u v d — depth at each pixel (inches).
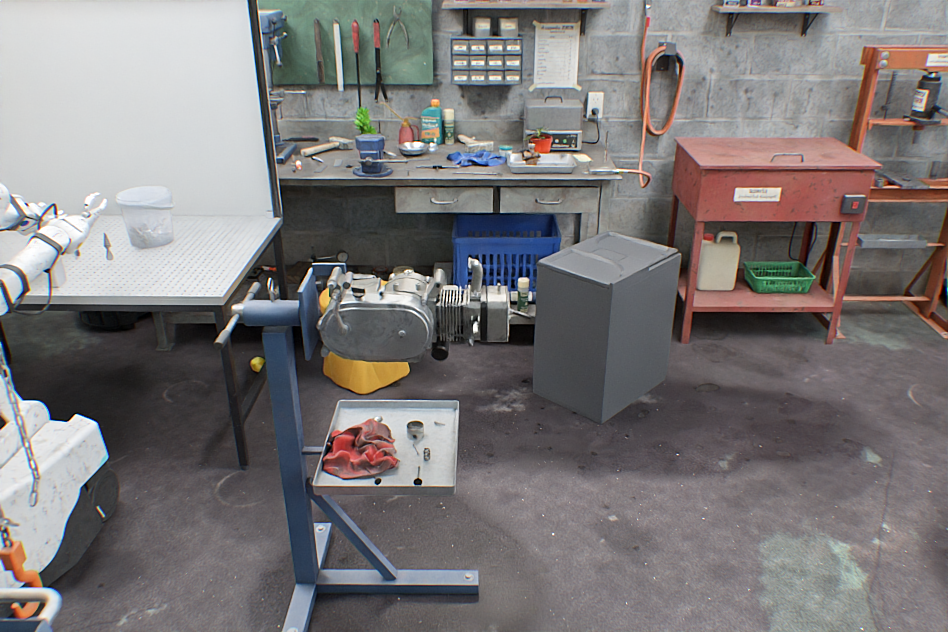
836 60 147.61
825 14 144.04
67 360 142.92
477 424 123.95
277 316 75.68
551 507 105.84
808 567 95.69
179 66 119.04
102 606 90.21
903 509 105.40
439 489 76.57
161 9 115.46
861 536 100.65
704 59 147.75
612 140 154.72
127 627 87.45
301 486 84.93
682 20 144.72
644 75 149.23
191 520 103.54
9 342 149.32
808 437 120.63
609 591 92.21
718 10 138.89
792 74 148.86
